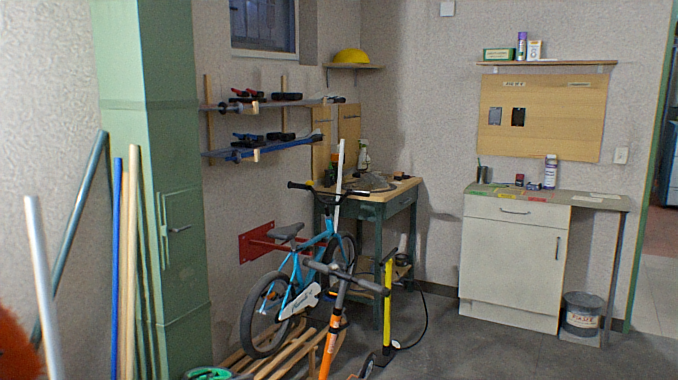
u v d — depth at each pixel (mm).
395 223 3590
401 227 3574
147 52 1572
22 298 1521
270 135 2488
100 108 1689
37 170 1519
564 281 3124
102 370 1815
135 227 1652
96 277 1748
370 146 3557
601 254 2992
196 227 1840
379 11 3324
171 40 1653
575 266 3075
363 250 3761
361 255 3720
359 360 2718
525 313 3056
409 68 3308
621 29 2713
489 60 2917
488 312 3166
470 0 3043
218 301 2367
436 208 3421
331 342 1970
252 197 2518
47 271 994
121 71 1606
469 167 3256
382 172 3555
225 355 2462
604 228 2955
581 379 2555
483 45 3061
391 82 3386
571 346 2872
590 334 2897
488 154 3162
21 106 1456
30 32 1455
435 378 2557
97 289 1757
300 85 2806
